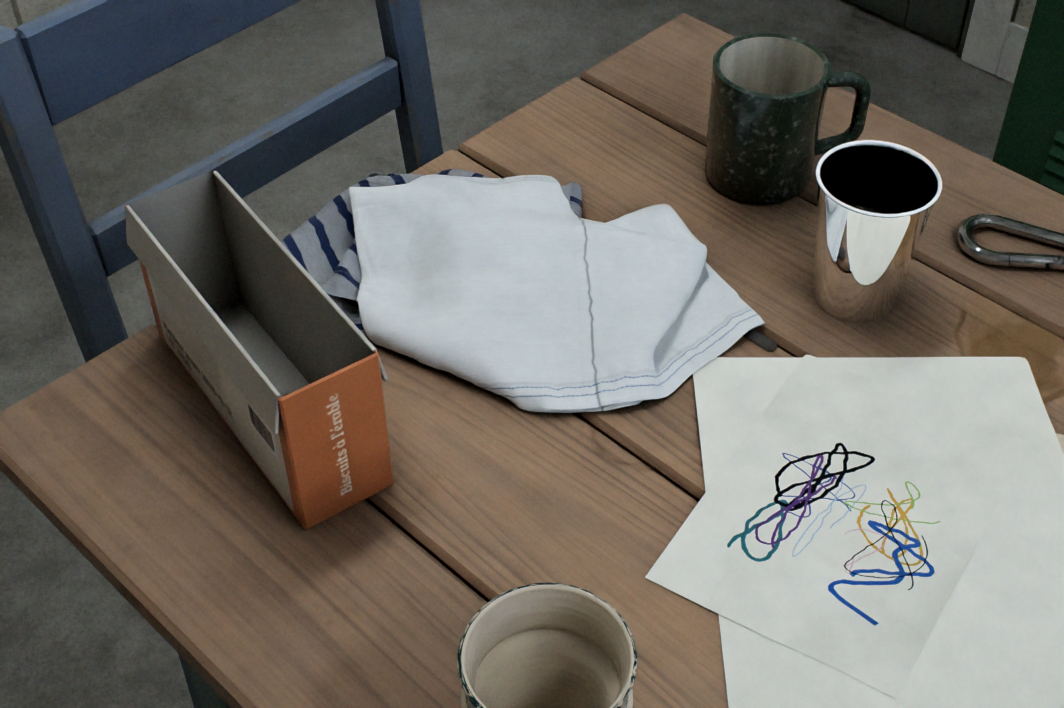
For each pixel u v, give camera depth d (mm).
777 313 929
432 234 936
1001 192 1020
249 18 1110
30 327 1995
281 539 795
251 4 1105
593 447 844
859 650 735
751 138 969
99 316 1102
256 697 722
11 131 985
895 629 744
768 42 1000
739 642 744
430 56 2494
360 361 743
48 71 993
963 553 780
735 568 778
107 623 1634
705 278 951
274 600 765
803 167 997
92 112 2374
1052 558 779
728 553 786
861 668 727
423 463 836
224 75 2453
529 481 825
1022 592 762
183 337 855
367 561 784
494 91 2414
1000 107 2374
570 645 659
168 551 790
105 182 2235
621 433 853
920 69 2458
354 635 749
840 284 901
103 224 1079
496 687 655
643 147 1061
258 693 724
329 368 832
